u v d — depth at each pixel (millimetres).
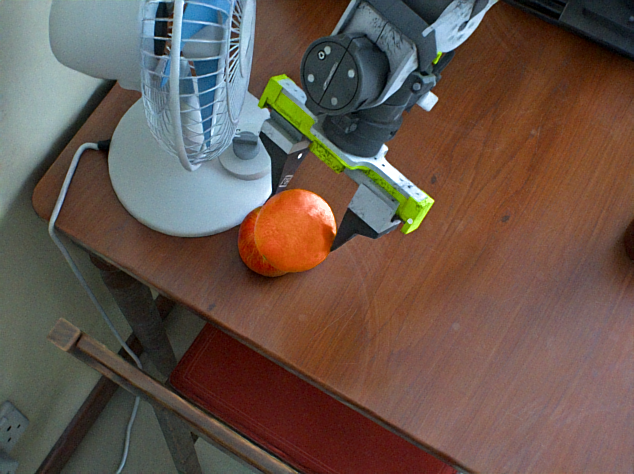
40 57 1137
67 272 1486
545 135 1245
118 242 1195
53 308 1503
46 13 1103
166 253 1188
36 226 1329
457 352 1135
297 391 1418
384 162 903
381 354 1136
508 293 1162
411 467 1372
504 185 1218
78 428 1810
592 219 1198
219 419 1426
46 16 1106
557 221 1198
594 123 1251
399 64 807
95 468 1838
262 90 1276
